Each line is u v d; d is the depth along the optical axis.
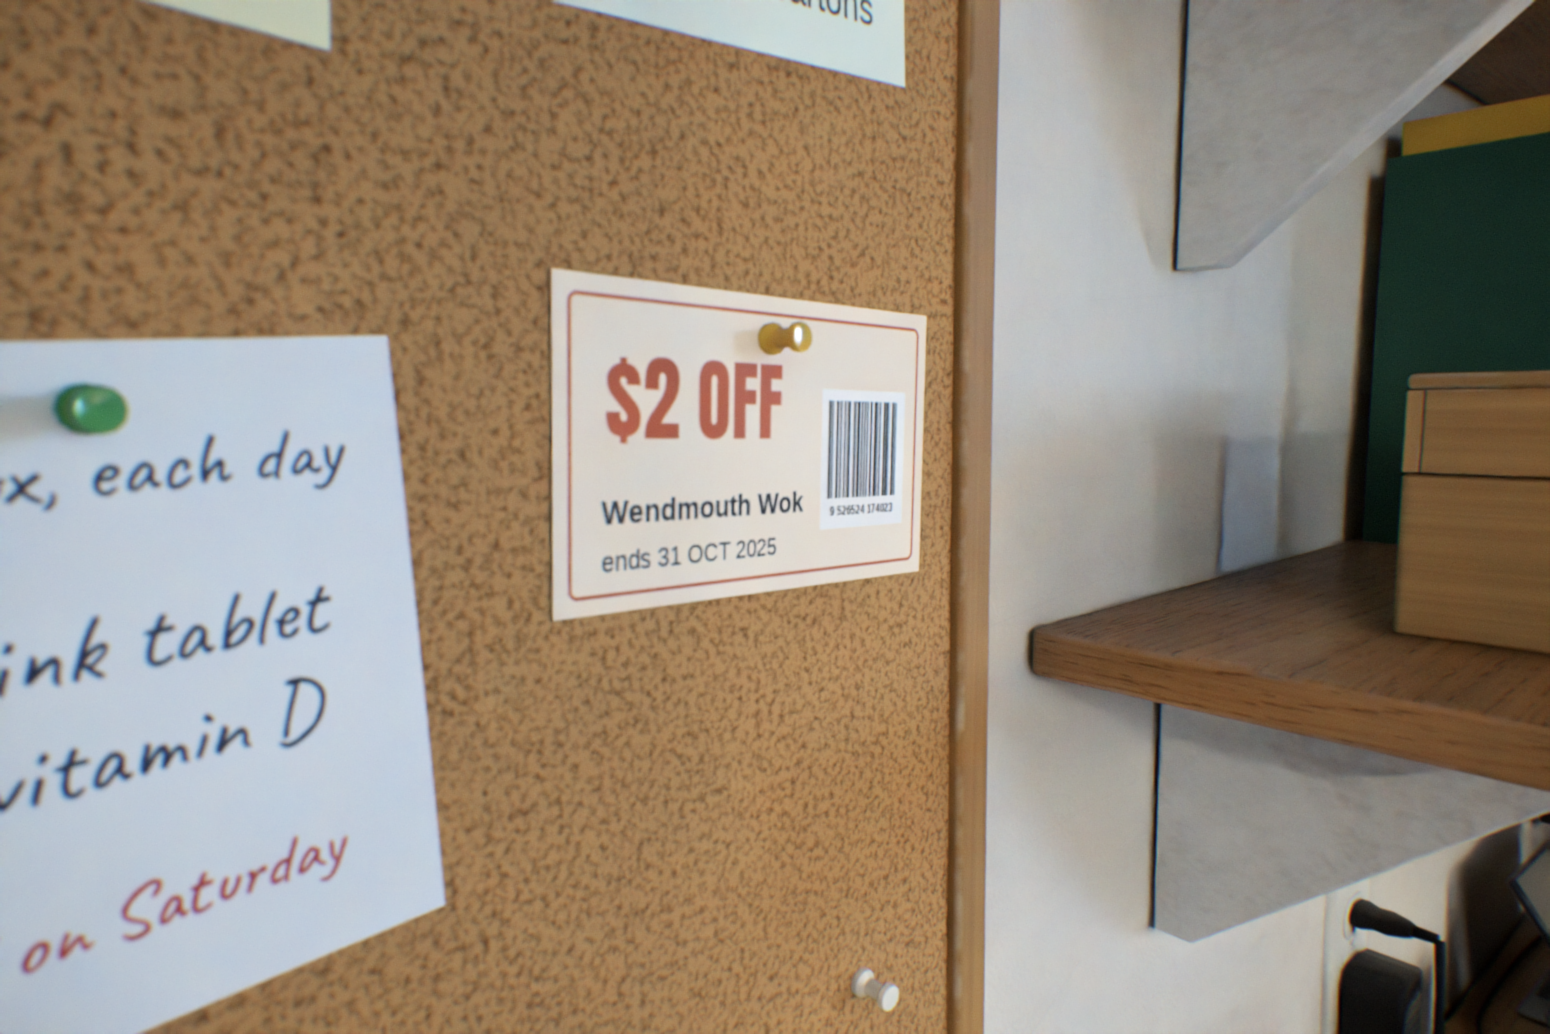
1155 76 0.452
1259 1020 0.620
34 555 0.180
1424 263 0.606
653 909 0.281
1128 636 0.399
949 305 0.346
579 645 0.258
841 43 0.301
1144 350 0.466
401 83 0.217
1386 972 0.684
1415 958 0.833
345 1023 0.225
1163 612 0.441
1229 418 0.530
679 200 0.267
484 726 0.242
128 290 0.187
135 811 0.194
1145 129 0.450
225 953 0.207
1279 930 0.632
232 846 0.206
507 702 0.245
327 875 0.219
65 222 0.180
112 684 0.189
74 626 0.185
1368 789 0.431
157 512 0.192
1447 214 0.596
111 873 0.192
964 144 0.340
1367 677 0.340
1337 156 0.420
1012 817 0.423
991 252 0.352
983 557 0.363
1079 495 0.438
